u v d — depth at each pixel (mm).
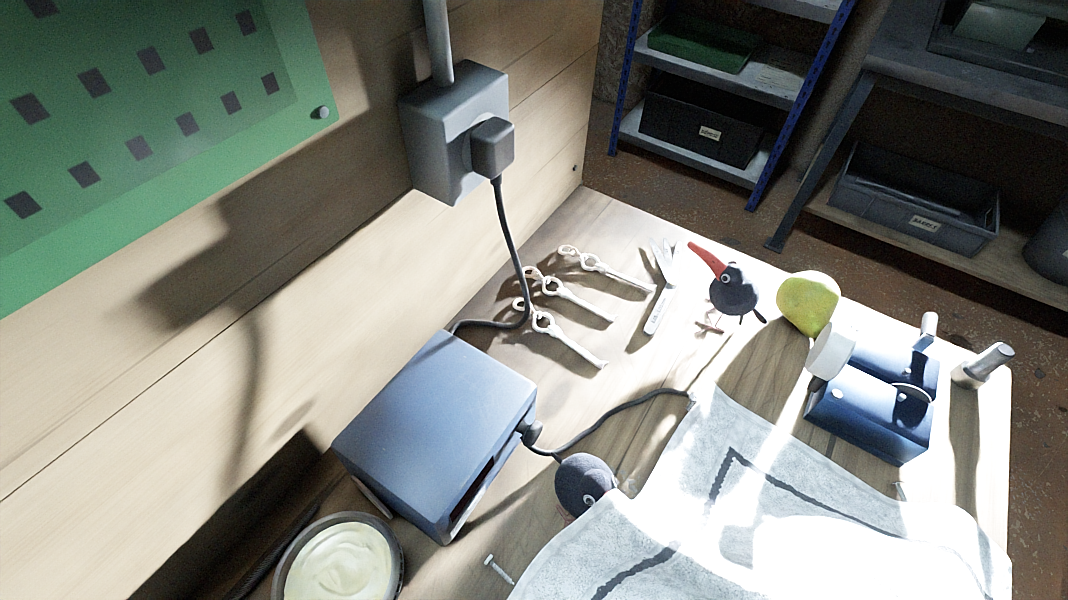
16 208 200
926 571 399
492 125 391
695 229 2048
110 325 268
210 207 286
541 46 511
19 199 199
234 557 442
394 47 348
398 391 457
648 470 505
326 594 392
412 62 369
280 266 348
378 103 359
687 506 463
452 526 429
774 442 524
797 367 590
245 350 355
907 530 449
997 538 477
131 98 216
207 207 284
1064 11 1327
